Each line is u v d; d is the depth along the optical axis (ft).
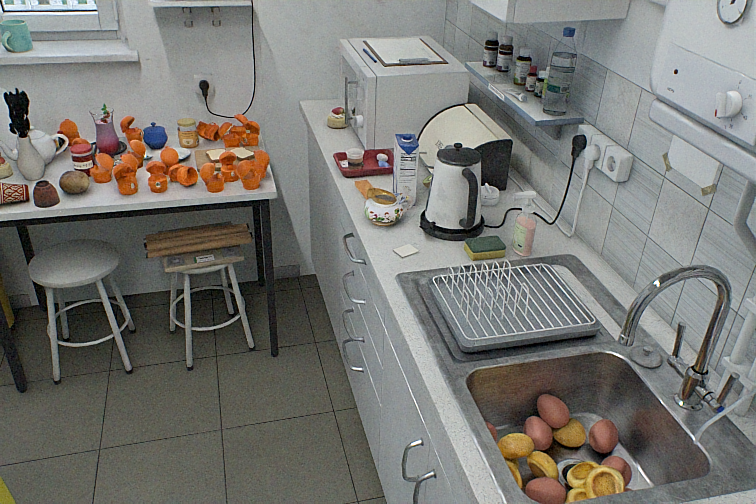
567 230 6.303
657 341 4.953
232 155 7.706
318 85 9.083
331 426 7.947
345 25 8.758
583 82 5.894
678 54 3.388
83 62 8.098
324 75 9.032
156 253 8.052
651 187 5.135
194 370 8.699
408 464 5.627
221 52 8.564
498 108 7.646
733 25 3.042
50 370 8.640
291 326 9.514
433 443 4.825
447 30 8.956
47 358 8.830
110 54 8.125
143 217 9.470
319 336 9.344
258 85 8.884
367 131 7.529
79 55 8.051
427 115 7.600
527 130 7.009
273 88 8.959
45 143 7.861
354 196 6.770
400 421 5.744
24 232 8.975
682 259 4.880
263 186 7.706
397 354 5.595
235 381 8.546
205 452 7.576
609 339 4.976
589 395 5.013
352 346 7.645
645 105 5.106
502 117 7.567
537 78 6.691
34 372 8.604
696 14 3.254
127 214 7.432
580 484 4.379
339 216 7.582
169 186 7.637
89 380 8.502
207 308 9.817
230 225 8.625
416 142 6.363
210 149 8.408
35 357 8.841
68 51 8.147
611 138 5.574
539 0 4.990
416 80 7.353
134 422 7.929
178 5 7.672
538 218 6.485
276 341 8.819
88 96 8.464
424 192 6.888
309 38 8.734
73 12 8.399
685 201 4.786
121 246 9.620
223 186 7.604
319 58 8.898
